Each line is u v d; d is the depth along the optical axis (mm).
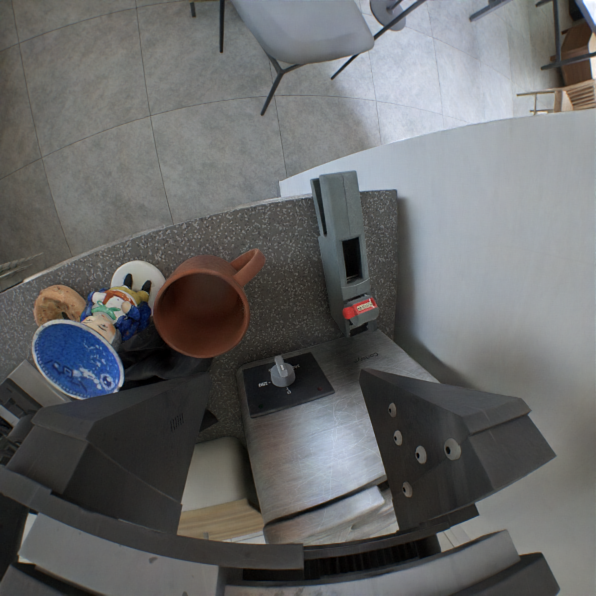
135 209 865
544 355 165
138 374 231
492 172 174
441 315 316
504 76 1081
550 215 133
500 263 201
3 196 540
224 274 185
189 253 244
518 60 1032
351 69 866
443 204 254
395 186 329
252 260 202
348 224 239
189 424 94
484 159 176
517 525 180
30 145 520
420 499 56
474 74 1024
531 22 853
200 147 855
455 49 905
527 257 168
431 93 1032
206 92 744
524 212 157
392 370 275
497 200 181
